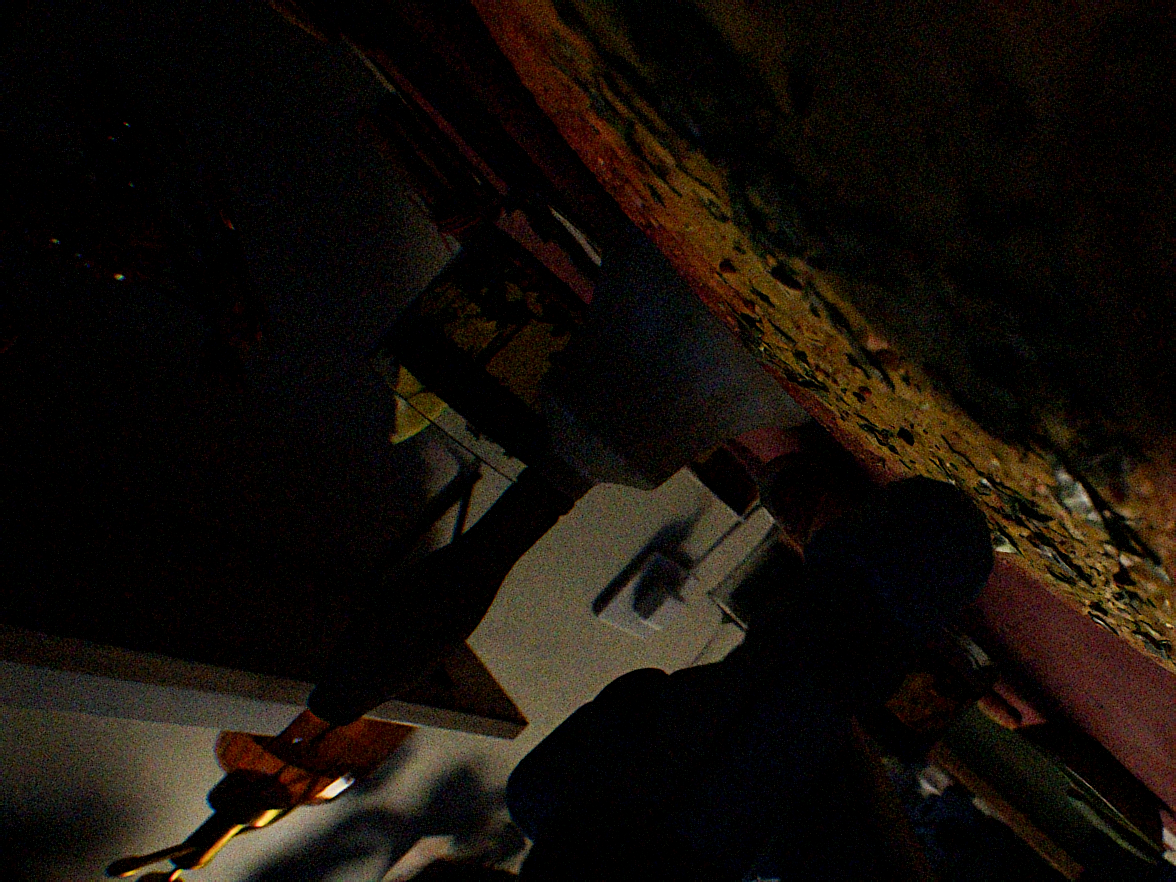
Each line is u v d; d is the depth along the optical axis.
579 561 0.593
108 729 0.401
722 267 0.096
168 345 0.324
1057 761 0.467
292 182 0.322
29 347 0.292
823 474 0.250
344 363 0.379
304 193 0.327
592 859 0.055
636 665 0.741
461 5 0.150
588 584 0.617
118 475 0.338
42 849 0.413
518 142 0.213
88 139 0.112
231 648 0.305
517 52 0.078
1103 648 0.203
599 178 0.099
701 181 0.075
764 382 0.195
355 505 0.427
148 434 0.337
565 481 0.200
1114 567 0.094
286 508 0.400
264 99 0.300
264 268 0.332
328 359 0.372
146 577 0.304
